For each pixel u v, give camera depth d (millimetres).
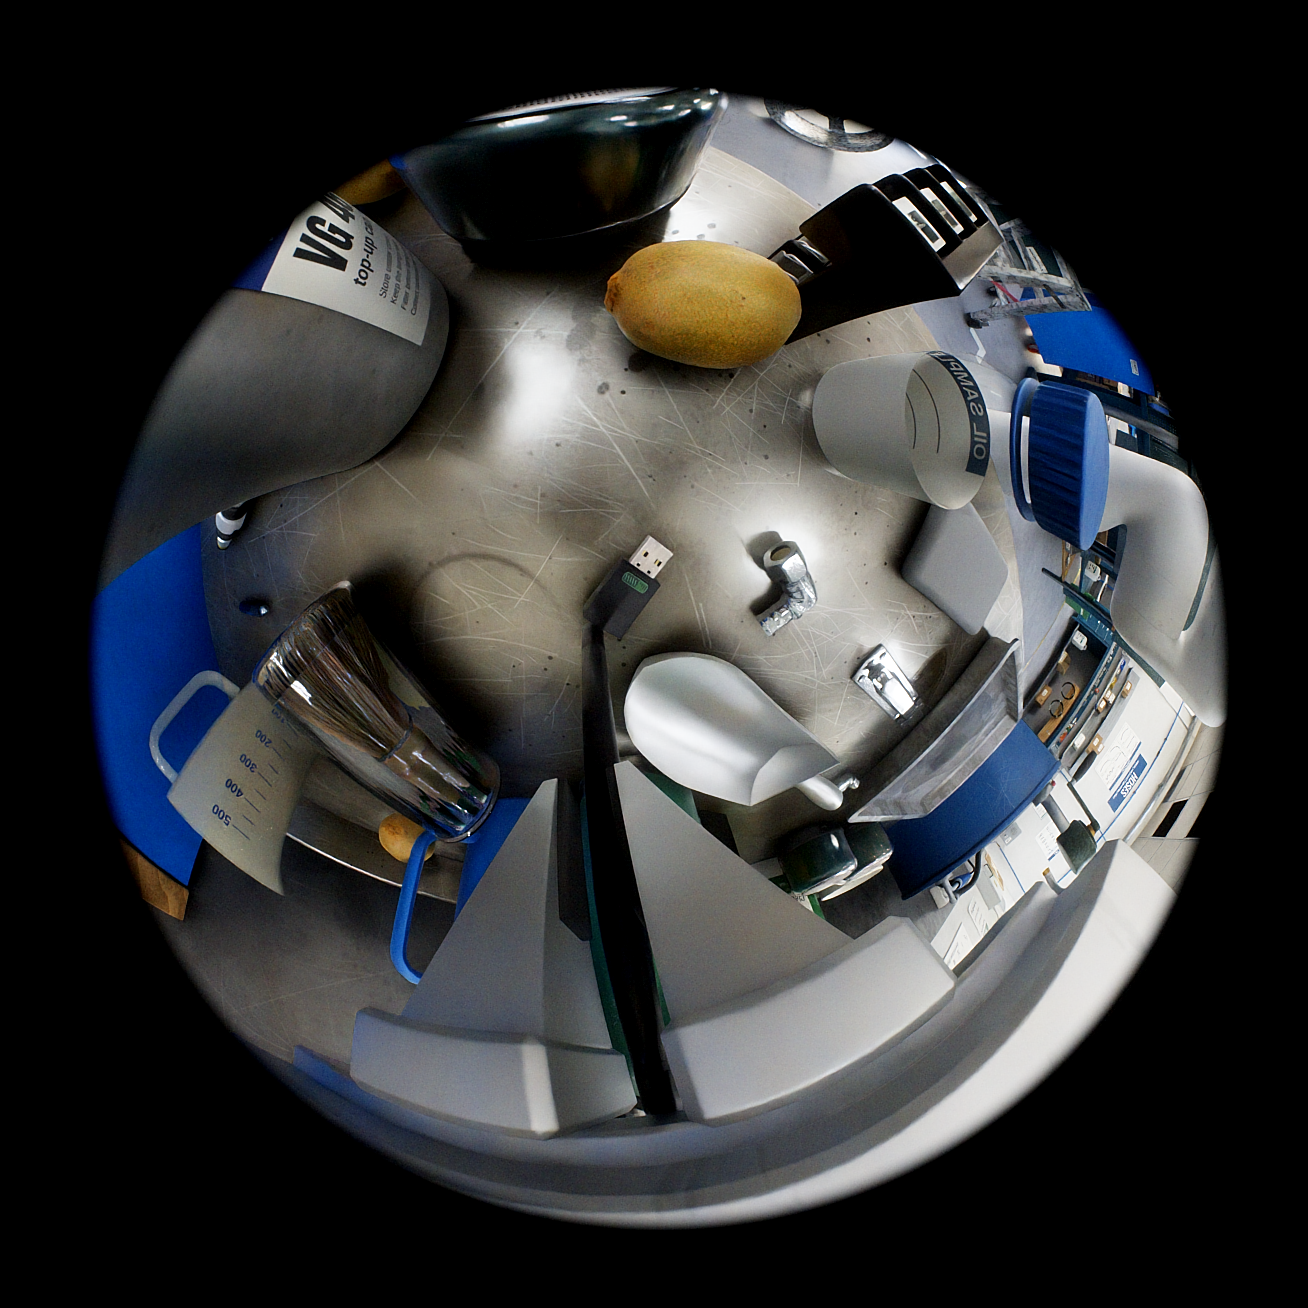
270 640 103
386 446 80
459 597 124
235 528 56
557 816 53
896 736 259
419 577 114
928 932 609
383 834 173
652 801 51
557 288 60
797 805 292
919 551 134
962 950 569
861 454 79
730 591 144
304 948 89
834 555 141
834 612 161
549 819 50
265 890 95
